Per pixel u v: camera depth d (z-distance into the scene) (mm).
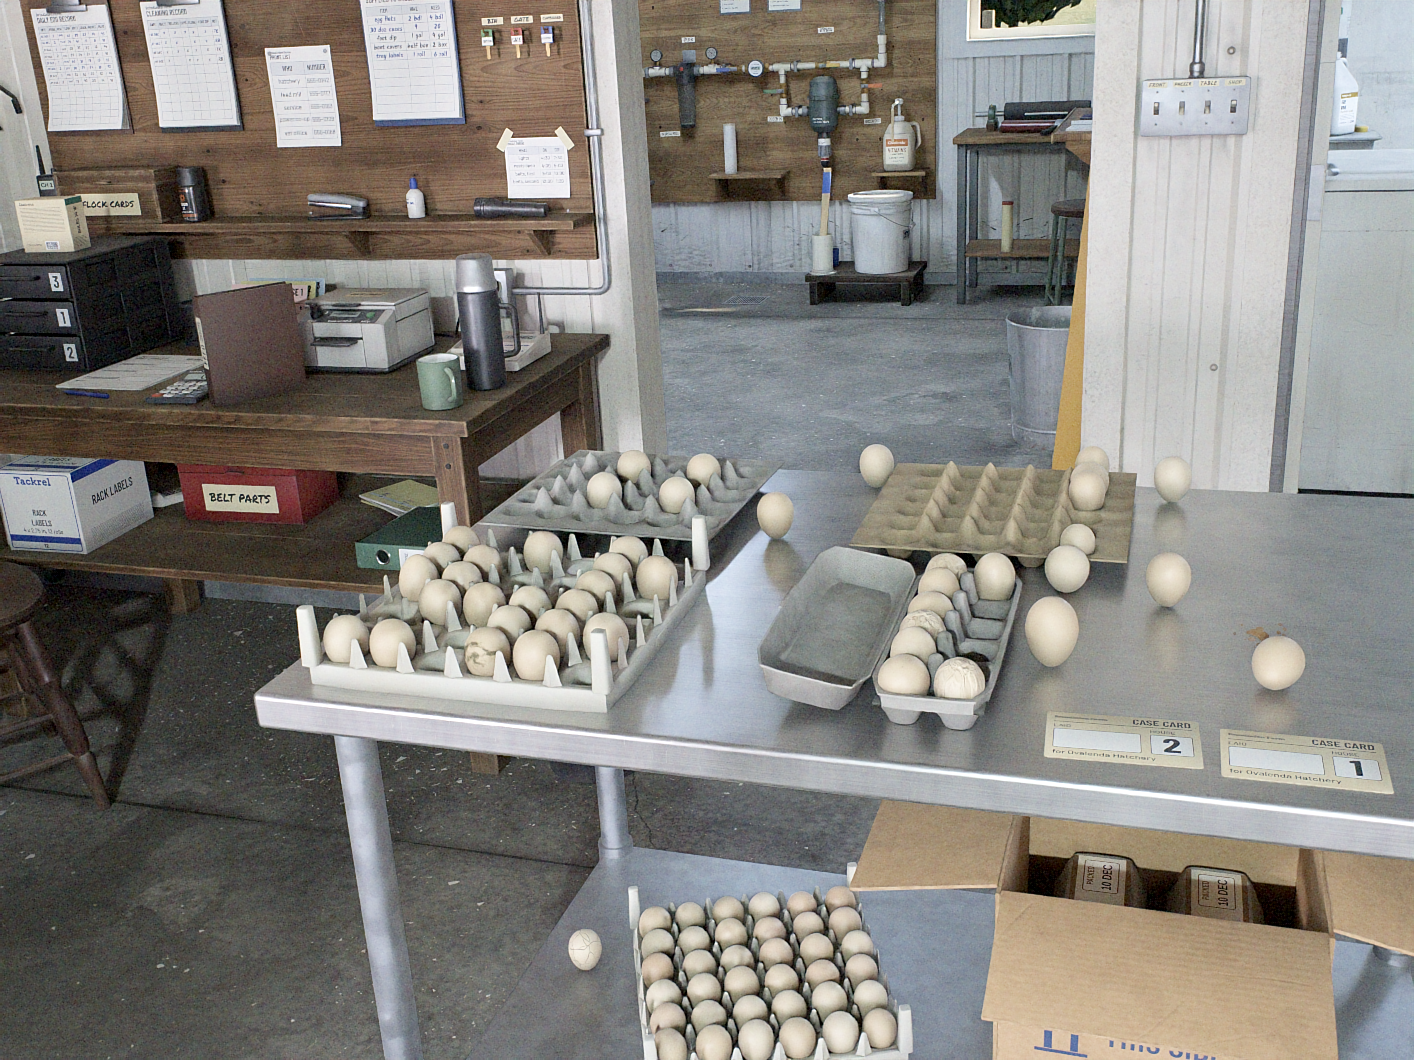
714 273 7859
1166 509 1717
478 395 2805
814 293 7148
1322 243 3945
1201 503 1730
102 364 3211
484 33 3098
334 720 1358
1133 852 1710
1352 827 1087
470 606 1436
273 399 2863
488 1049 1766
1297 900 1635
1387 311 3953
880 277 7019
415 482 3430
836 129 7378
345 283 3493
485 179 3249
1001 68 7068
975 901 1997
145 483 3311
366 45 3212
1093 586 1512
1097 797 1143
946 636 1297
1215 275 2877
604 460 1943
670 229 7874
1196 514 1696
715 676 1359
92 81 3464
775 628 1331
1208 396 2961
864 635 1403
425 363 2678
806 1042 1684
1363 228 3903
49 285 3122
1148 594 1485
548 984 1878
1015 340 4711
